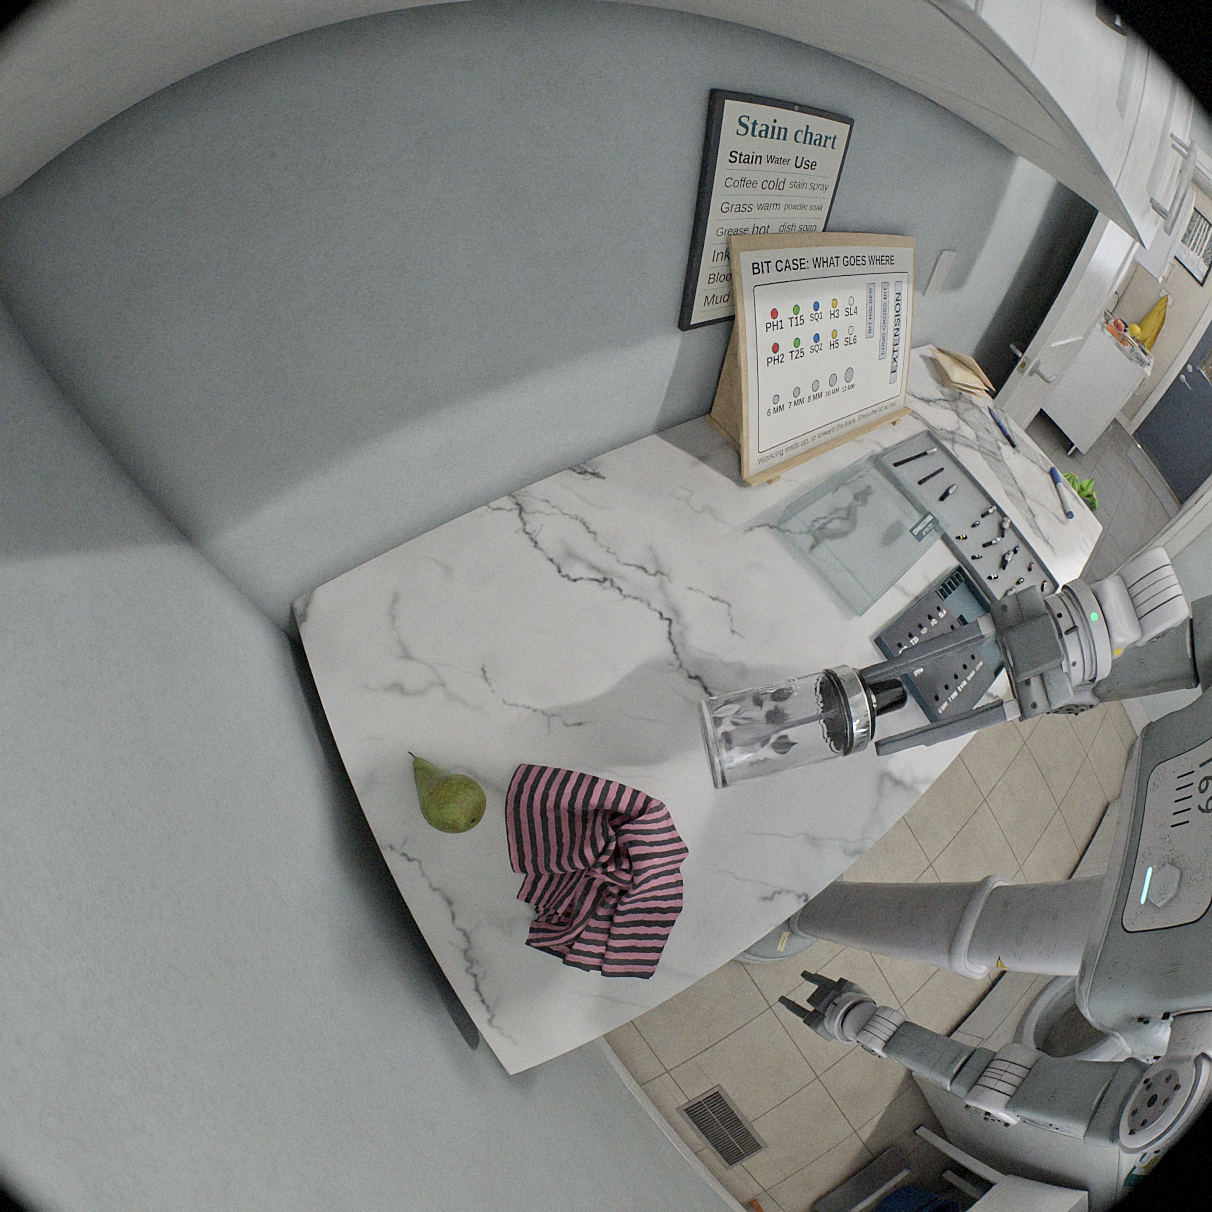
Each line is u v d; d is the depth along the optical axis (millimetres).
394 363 404
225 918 216
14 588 150
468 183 291
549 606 571
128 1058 84
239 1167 81
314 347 346
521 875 440
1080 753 1252
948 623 535
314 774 486
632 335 517
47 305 166
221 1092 114
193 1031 131
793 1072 903
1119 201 122
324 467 454
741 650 543
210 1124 92
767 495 645
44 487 193
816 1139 763
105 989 100
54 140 61
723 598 573
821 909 886
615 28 200
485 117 246
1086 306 742
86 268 171
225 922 214
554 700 521
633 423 654
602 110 271
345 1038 238
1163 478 2121
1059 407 1969
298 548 518
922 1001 949
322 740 566
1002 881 458
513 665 539
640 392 607
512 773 486
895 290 564
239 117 159
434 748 498
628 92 260
